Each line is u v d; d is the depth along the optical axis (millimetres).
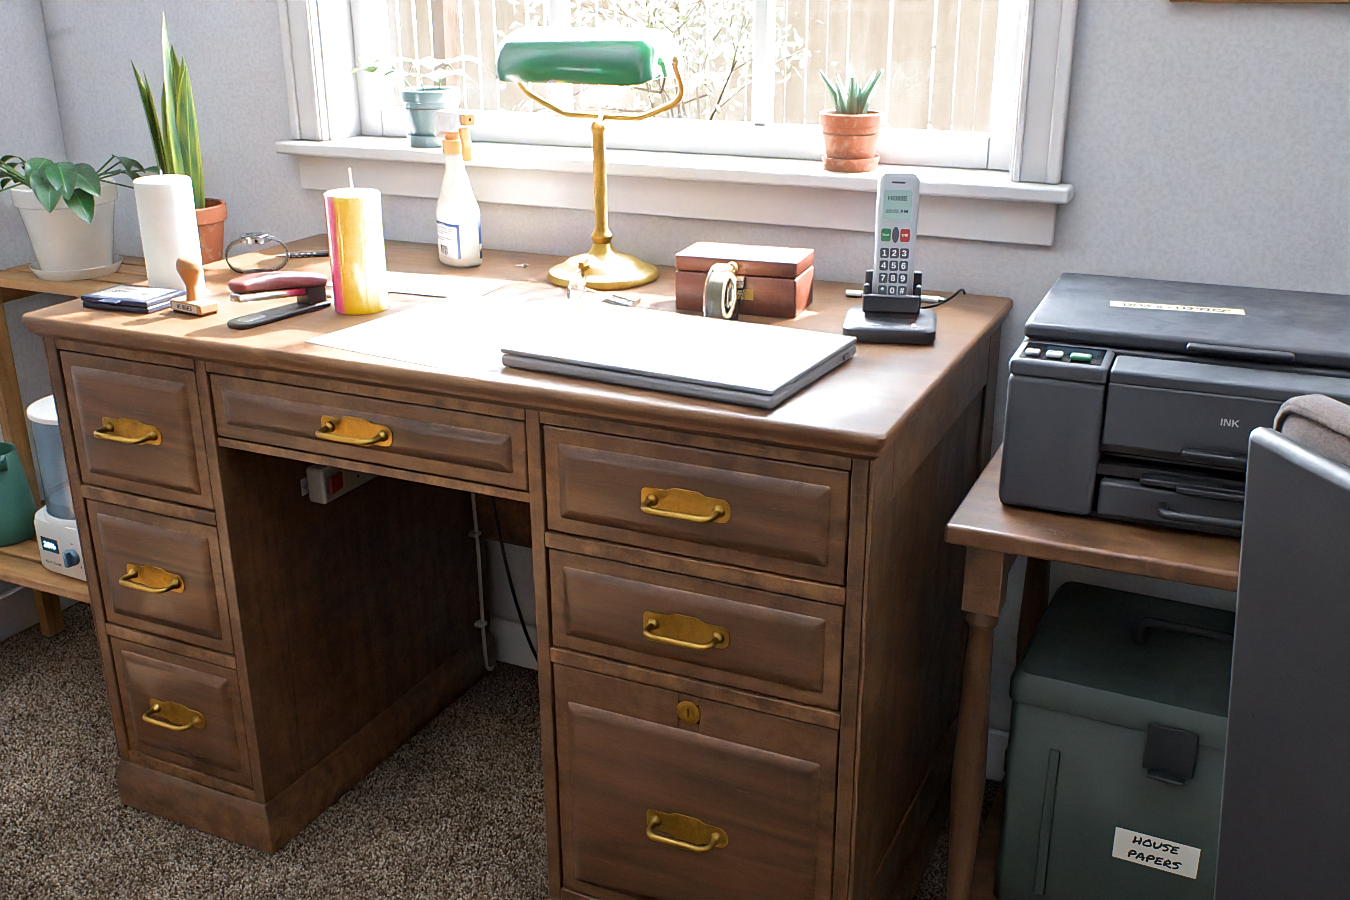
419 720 2125
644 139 1986
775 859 1455
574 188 1964
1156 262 1655
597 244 1825
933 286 1790
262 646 1762
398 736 2076
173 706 1825
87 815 1929
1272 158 1561
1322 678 827
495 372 1424
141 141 2322
